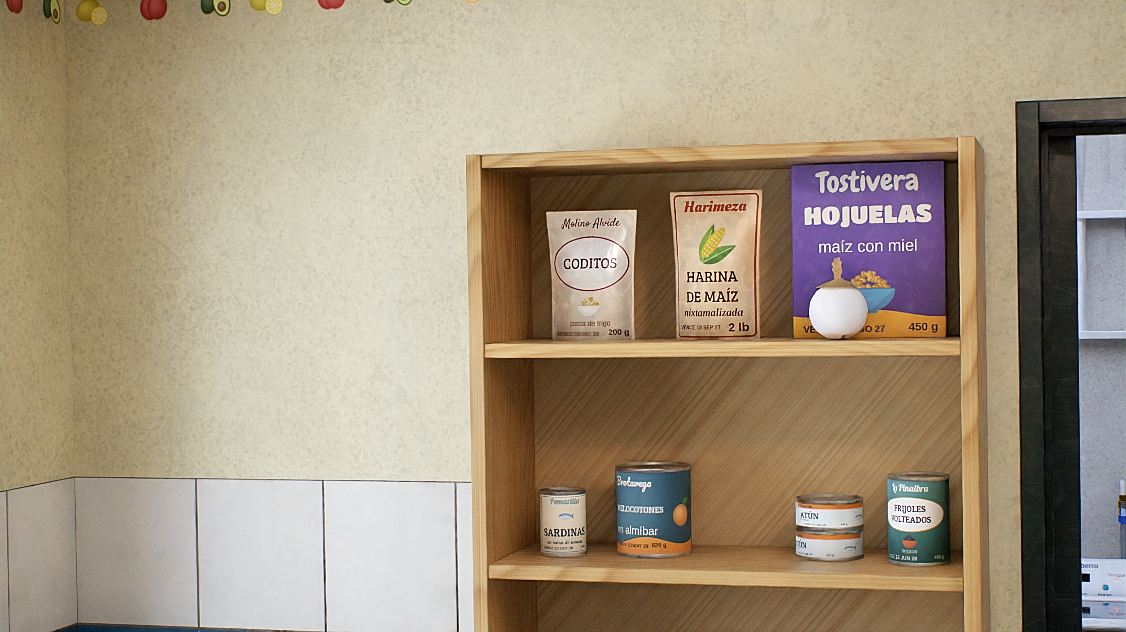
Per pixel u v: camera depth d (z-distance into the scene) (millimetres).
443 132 2579
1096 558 5567
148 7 2696
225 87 2666
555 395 2531
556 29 2532
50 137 2691
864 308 2243
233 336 2670
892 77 2412
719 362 2469
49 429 2679
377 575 2616
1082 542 5577
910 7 2404
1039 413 2367
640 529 2368
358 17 2609
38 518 2644
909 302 2299
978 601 2167
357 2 2609
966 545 2169
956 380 2386
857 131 2425
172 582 2702
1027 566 2375
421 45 2585
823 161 2299
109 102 2717
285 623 2655
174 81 2688
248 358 2665
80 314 2736
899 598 2411
